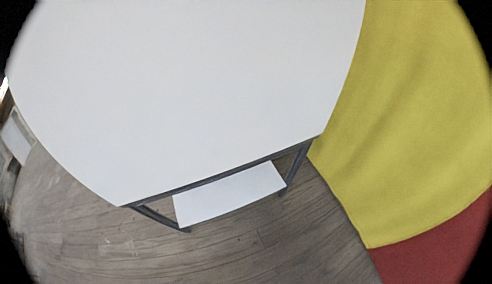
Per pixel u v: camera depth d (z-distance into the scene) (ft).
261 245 2.809
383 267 1.548
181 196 2.798
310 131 1.606
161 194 1.300
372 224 2.103
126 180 0.927
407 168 1.332
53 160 3.730
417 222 1.027
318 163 3.582
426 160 0.970
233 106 0.921
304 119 1.374
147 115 0.690
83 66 0.314
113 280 1.593
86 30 0.217
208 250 2.700
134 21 0.339
